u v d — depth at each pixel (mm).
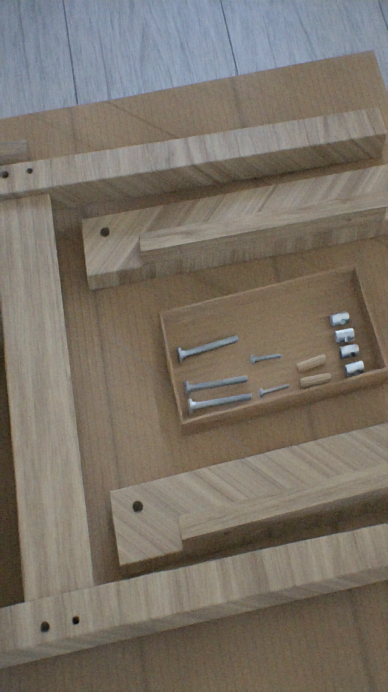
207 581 790
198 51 1112
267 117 1063
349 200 960
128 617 774
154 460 885
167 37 1122
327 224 960
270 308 952
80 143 1047
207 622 821
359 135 1008
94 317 952
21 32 1125
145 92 1085
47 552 801
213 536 818
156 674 801
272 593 792
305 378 909
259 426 899
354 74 1090
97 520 860
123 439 894
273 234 955
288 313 950
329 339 937
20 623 768
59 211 1007
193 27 1129
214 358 928
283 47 1115
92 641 784
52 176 967
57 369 878
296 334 939
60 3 1146
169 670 803
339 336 926
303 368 915
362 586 833
